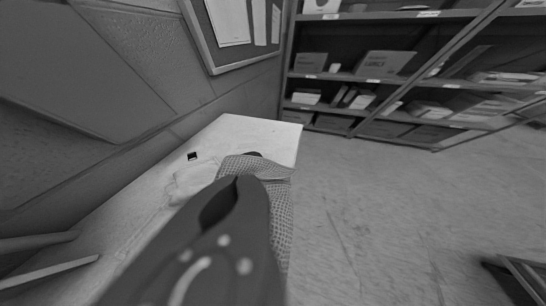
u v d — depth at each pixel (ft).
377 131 4.483
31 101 0.316
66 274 0.429
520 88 2.428
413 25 2.834
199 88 0.956
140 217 0.567
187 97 0.881
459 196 3.228
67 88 0.358
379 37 3.143
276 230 0.495
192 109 0.954
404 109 4.149
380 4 2.701
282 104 4.341
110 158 0.591
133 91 0.497
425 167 3.957
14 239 0.387
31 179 0.417
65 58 0.341
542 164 4.086
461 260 2.288
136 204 0.611
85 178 0.534
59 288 0.405
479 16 1.837
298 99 4.366
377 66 2.895
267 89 2.635
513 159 4.250
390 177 3.661
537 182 3.563
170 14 0.640
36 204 0.441
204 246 0.175
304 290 2.002
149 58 0.614
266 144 0.966
